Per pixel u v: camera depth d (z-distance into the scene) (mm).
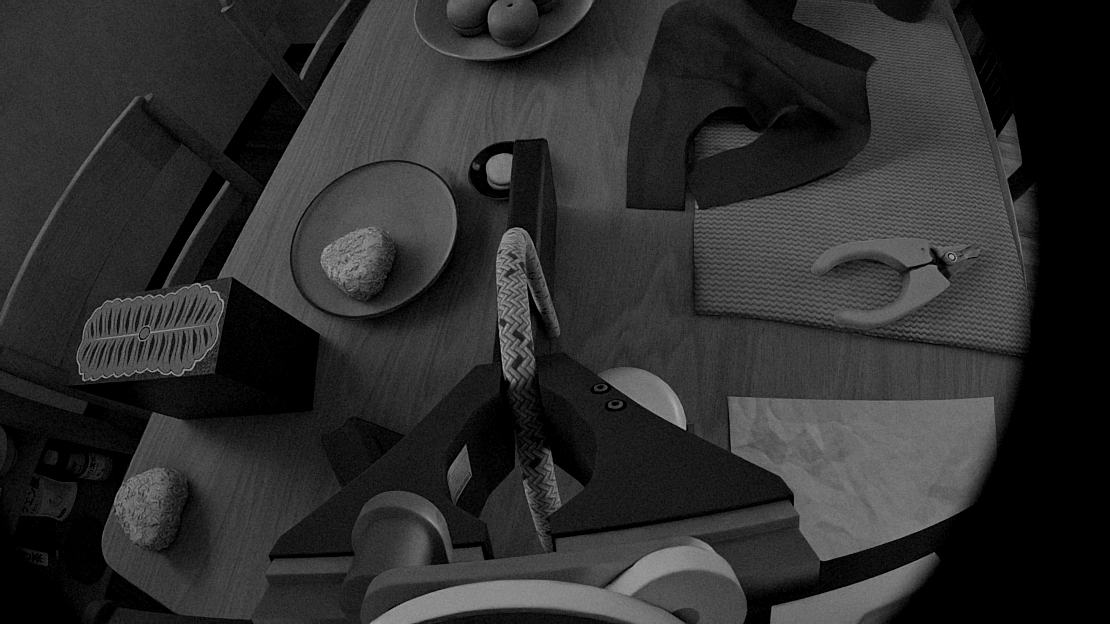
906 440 318
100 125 1211
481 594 53
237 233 1516
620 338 407
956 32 477
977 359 328
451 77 608
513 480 372
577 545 77
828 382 353
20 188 1036
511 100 566
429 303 462
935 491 295
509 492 369
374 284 447
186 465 435
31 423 856
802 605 62
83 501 1112
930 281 352
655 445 98
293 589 80
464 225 496
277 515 396
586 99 542
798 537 69
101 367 346
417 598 55
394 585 61
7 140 988
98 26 1153
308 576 81
